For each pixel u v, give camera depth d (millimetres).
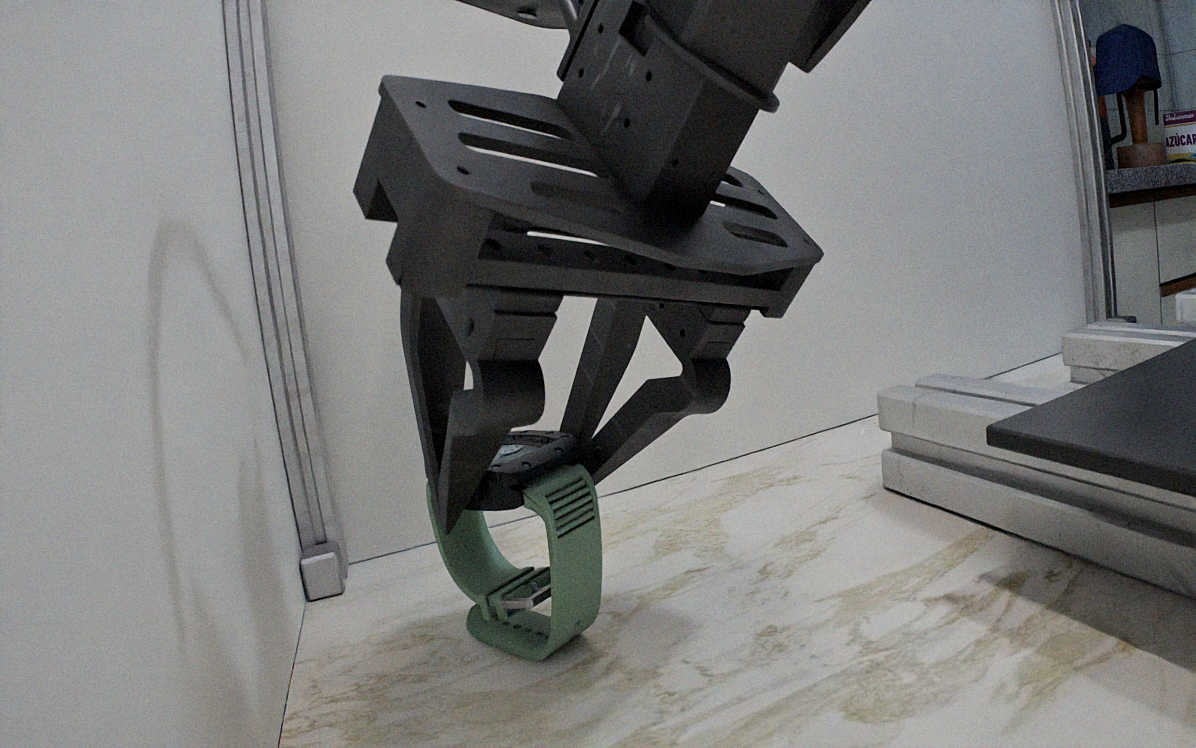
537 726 206
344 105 349
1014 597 214
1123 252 960
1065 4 472
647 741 191
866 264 445
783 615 242
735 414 425
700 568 292
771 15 168
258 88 318
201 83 251
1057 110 493
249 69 320
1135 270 971
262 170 326
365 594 325
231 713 169
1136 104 1334
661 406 238
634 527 350
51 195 108
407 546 374
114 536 119
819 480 362
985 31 466
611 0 191
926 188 456
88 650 98
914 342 461
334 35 345
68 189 116
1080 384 357
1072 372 367
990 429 222
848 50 432
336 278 355
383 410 366
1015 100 478
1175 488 154
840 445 410
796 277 240
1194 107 1713
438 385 216
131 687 111
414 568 347
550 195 167
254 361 300
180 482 167
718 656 225
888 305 452
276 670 233
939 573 243
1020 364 493
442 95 171
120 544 121
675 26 174
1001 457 255
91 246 127
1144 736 136
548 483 232
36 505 90
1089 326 369
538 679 232
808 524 312
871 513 308
